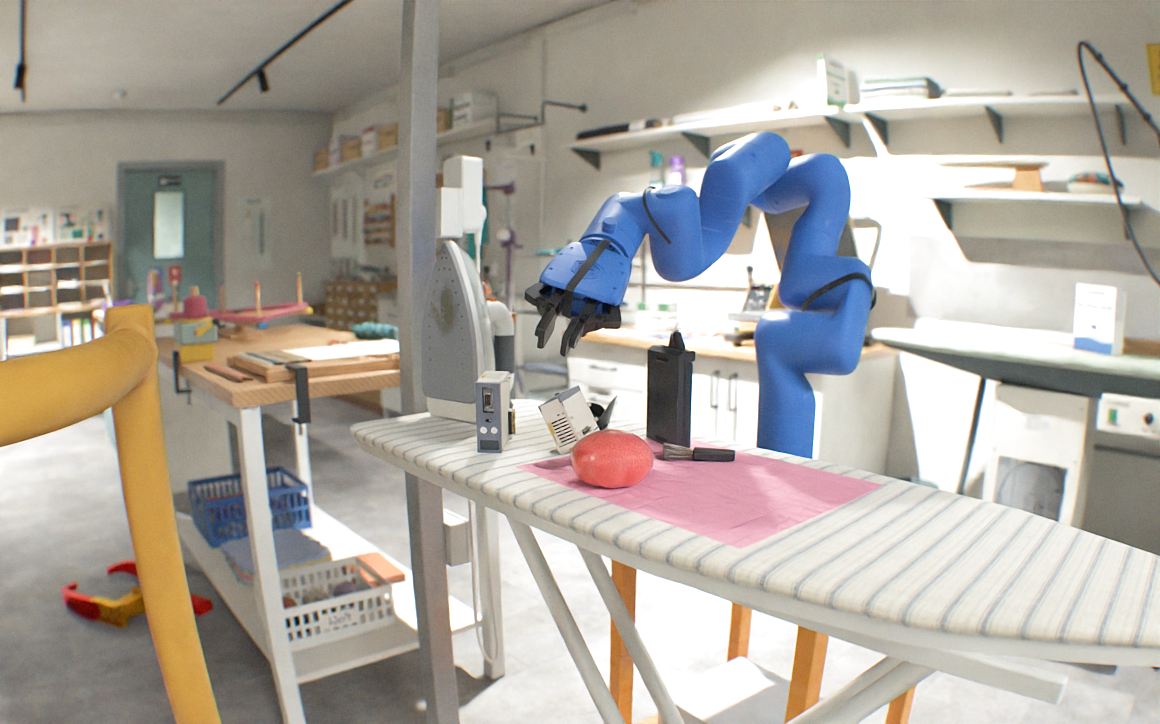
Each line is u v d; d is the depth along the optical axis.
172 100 5.190
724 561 0.593
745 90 3.220
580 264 0.924
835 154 2.927
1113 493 2.156
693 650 2.074
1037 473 1.925
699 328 3.335
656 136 3.455
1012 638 0.443
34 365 0.559
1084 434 1.798
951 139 2.523
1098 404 1.978
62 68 3.724
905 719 1.160
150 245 5.628
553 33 4.067
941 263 2.631
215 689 1.724
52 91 4.176
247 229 6.123
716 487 0.783
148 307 0.913
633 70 3.718
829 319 1.083
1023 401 1.946
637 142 3.652
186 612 0.972
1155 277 1.676
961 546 0.582
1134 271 2.035
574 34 4.017
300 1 3.437
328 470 3.927
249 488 1.420
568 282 0.895
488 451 0.931
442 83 5.084
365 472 3.911
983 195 2.255
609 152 3.919
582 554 1.031
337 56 4.608
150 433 0.920
